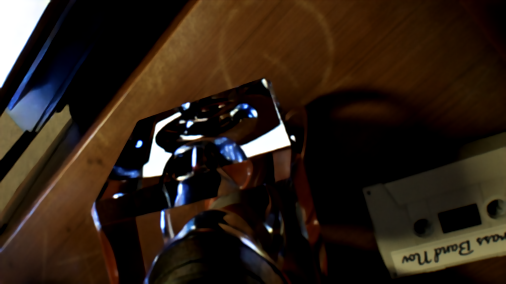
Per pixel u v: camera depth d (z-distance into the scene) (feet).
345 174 0.670
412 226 0.632
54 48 2.647
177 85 0.707
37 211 0.881
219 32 0.660
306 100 0.653
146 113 0.739
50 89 2.873
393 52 0.598
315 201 0.698
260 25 0.639
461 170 0.585
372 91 0.621
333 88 0.636
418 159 0.626
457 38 0.570
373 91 0.621
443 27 0.571
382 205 0.636
